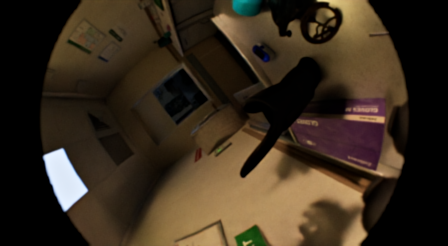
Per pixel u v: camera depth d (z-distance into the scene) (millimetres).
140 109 1731
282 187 343
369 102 83
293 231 177
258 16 183
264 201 340
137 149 1689
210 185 653
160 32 1375
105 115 1348
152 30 1209
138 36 1103
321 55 138
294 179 334
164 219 540
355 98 117
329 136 168
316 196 220
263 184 418
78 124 694
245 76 2022
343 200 142
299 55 182
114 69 1211
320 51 134
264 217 279
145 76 1660
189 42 1493
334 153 172
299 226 179
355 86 107
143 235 425
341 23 67
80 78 668
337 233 84
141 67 1623
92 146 814
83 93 864
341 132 133
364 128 84
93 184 553
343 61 105
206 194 590
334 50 109
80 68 582
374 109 70
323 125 171
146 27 1069
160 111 1815
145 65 1637
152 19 917
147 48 1485
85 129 798
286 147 500
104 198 577
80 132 691
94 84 1001
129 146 1571
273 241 182
